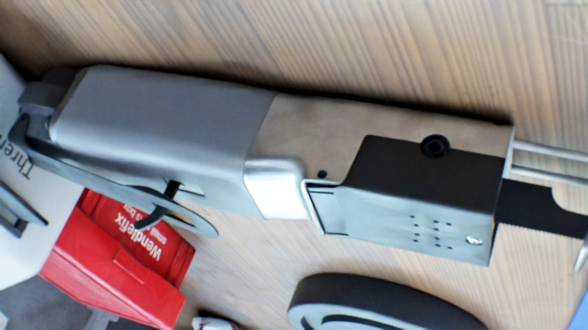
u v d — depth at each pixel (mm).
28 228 296
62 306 632
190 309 611
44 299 611
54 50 267
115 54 252
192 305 592
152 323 402
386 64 198
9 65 278
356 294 355
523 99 187
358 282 359
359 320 371
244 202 225
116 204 367
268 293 462
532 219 192
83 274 350
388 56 194
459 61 184
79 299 447
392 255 323
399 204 191
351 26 189
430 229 198
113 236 366
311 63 212
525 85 181
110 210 363
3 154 278
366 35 190
